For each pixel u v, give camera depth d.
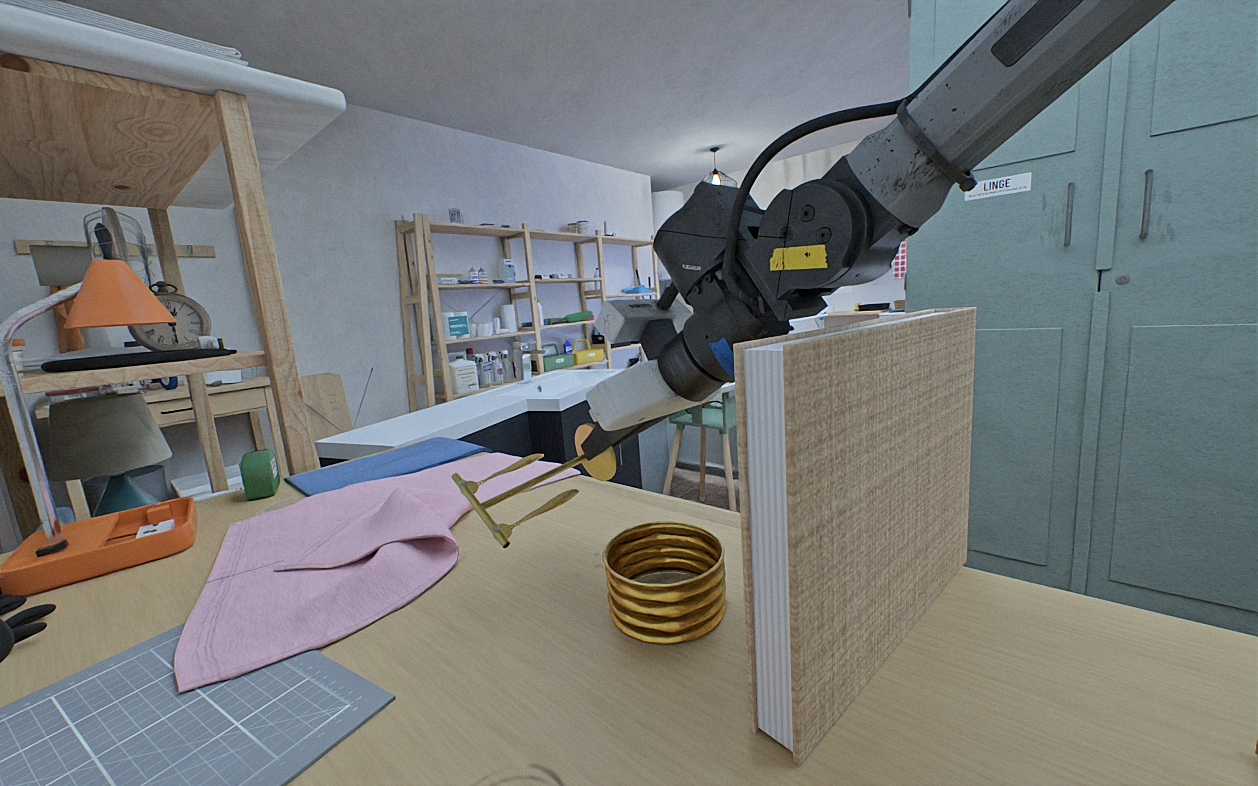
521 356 1.809
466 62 2.725
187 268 2.568
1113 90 1.280
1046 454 1.504
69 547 0.505
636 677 0.310
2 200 2.105
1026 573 1.593
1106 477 1.427
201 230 2.604
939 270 1.602
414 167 3.454
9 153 0.857
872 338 0.260
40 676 0.355
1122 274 1.333
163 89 0.707
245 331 2.768
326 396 3.013
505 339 4.108
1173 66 1.212
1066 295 1.414
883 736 0.256
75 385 0.656
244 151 0.754
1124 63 1.259
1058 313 1.432
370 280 3.266
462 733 0.278
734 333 0.319
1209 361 1.258
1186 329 1.274
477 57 2.681
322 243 3.040
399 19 2.292
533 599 0.403
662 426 2.660
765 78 3.220
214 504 0.690
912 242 1.637
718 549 0.382
